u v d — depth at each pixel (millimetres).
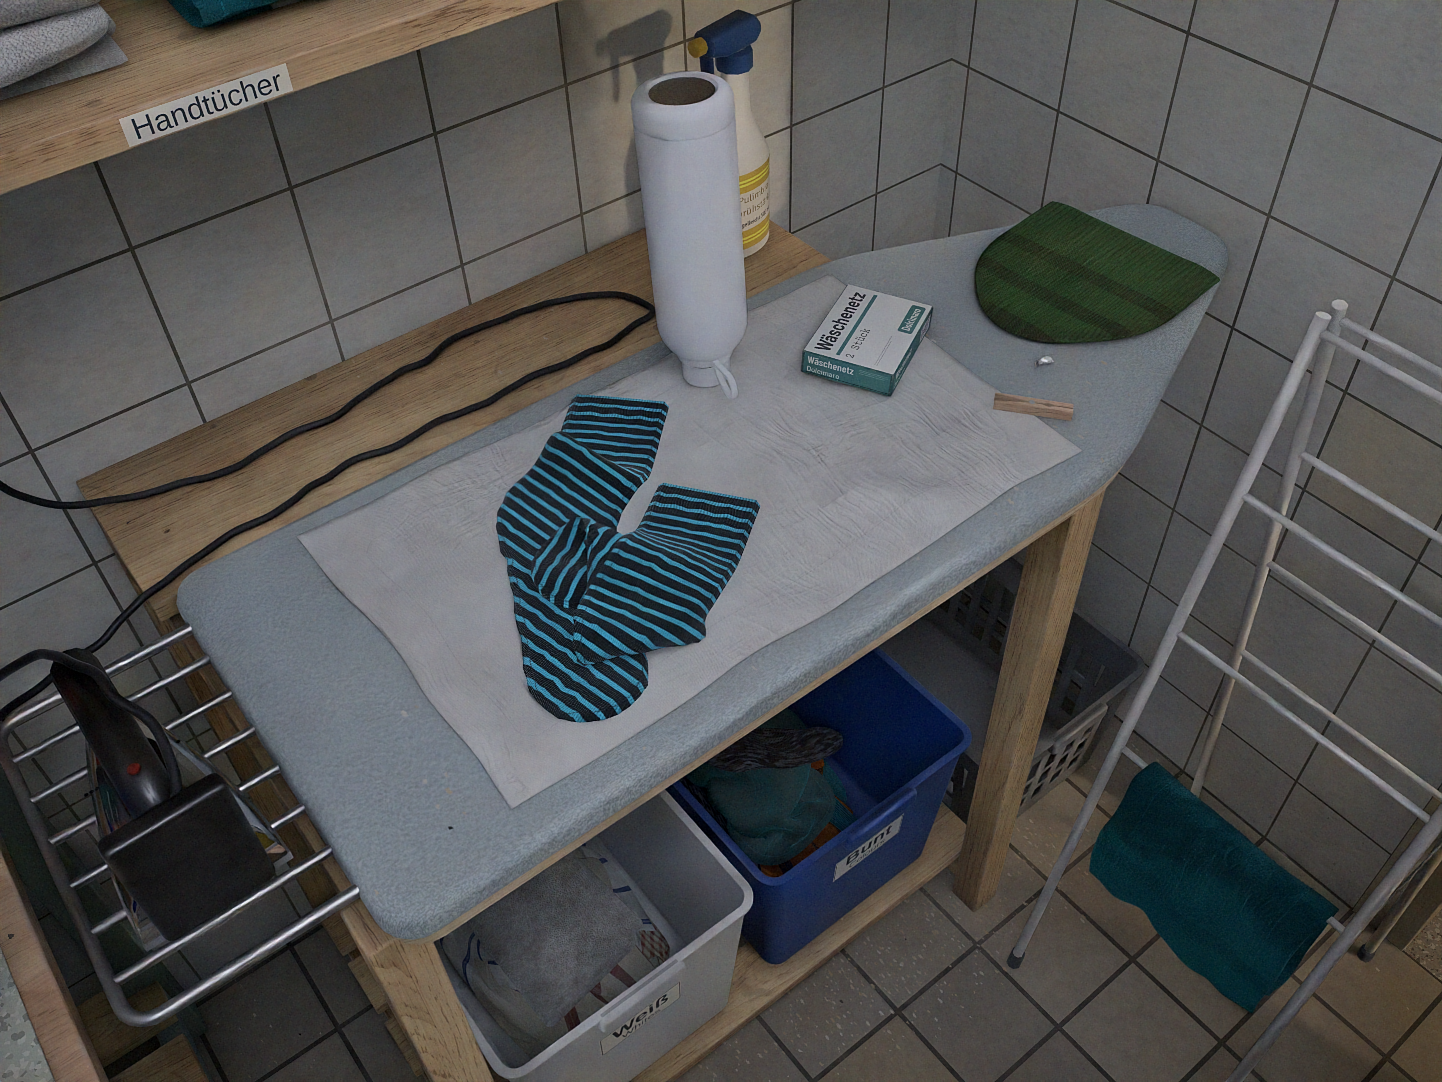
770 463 1125
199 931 837
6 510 1147
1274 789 1776
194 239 1113
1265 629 1644
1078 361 1216
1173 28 1333
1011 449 1130
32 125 681
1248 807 1840
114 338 1119
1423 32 1128
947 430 1150
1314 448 1445
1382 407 1348
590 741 924
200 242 1119
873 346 1185
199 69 722
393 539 1070
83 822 896
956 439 1141
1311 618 1571
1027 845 1842
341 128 1142
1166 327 1250
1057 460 1119
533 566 1024
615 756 916
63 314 1077
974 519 1073
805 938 1612
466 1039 1021
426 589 1030
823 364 1176
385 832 876
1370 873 1698
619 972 1548
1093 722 1719
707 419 1167
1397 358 1306
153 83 711
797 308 1281
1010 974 1707
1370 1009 1660
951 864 1770
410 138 1192
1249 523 1580
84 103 697
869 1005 1682
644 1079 1525
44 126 680
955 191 1723
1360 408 1371
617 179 1380
